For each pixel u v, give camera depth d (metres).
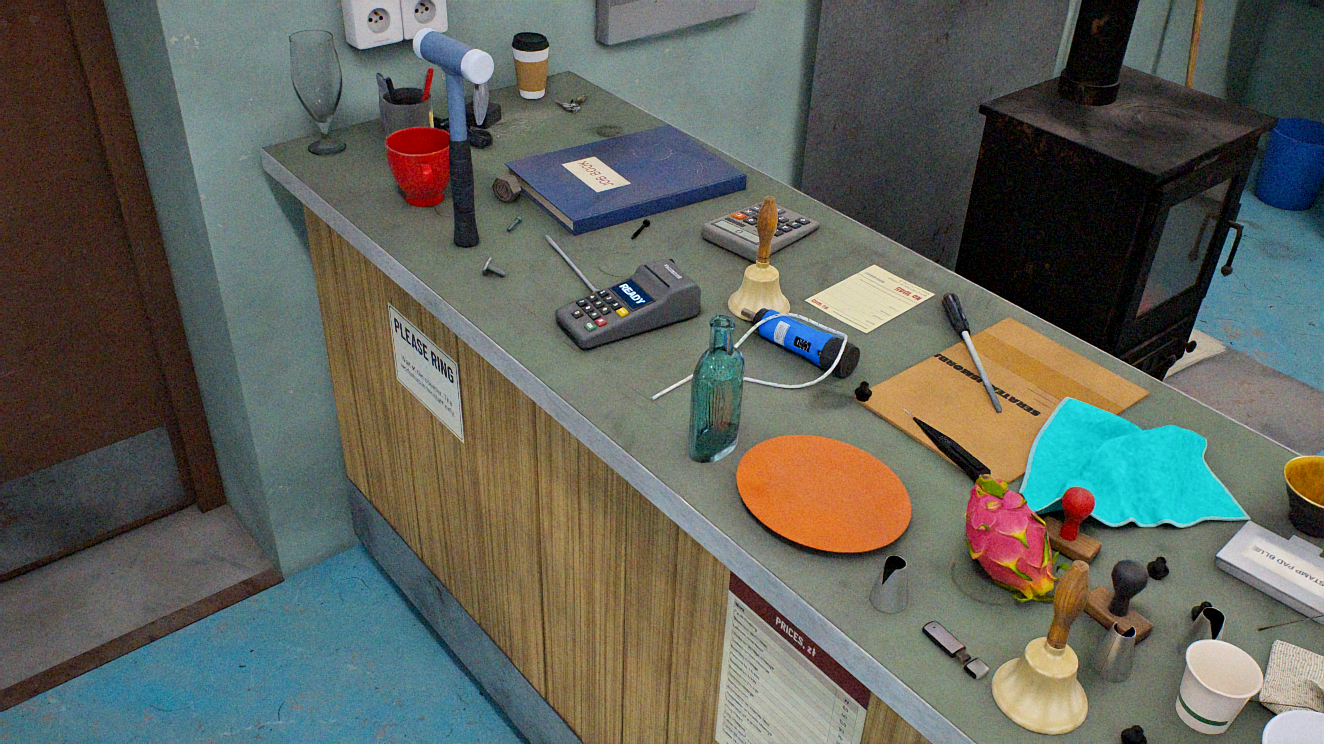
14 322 2.128
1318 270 3.633
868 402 1.371
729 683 1.379
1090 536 1.202
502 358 1.448
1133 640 1.028
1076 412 1.330
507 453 1.661
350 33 1.908
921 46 2.882
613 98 2.112
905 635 1.082
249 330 2.076
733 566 1.189
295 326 2.134
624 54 2.328
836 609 1.106
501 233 1.685
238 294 2.028
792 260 1.650
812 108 2.728
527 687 1.919
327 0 1.881
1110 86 2.635
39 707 2.125
